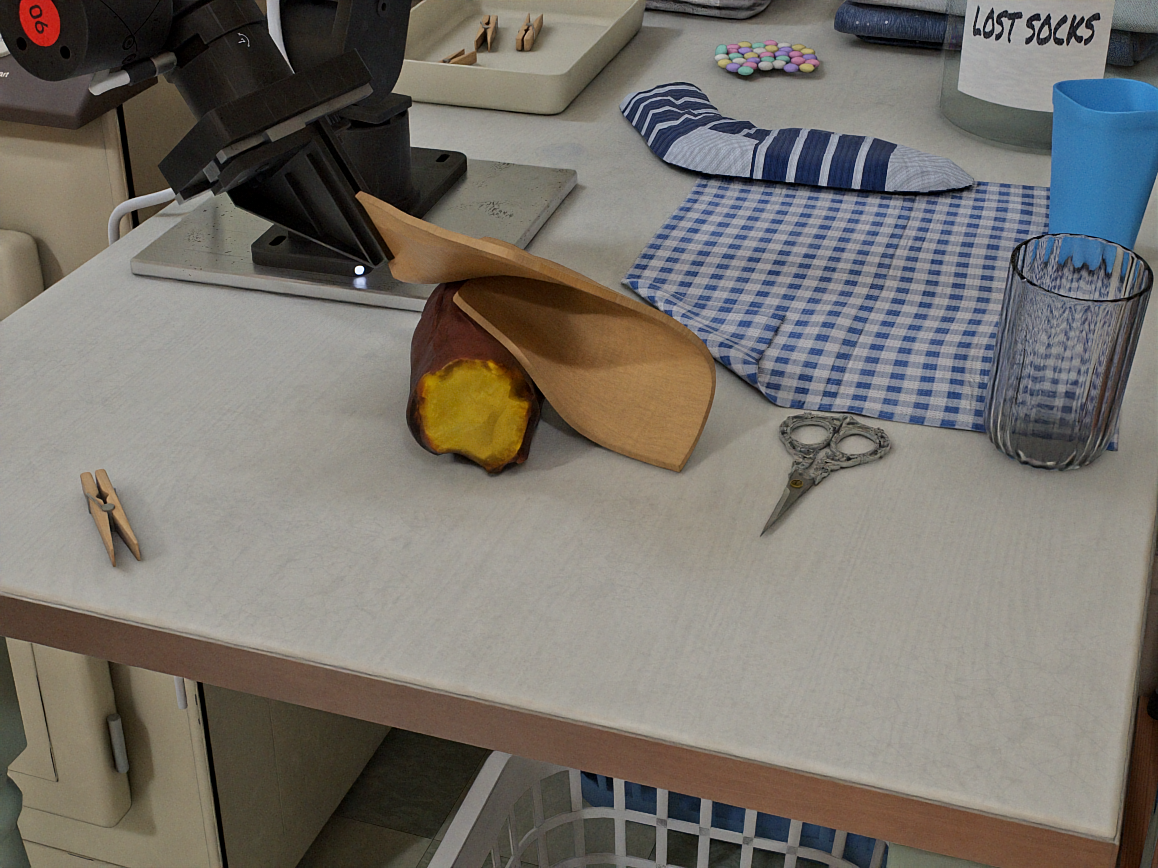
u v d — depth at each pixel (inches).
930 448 34.41
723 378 36.96
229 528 31.95
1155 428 35.08
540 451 34.34
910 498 32.80
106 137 50.54
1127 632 29.14
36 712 61.09
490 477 33.49
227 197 44.64
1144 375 37.04
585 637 29.05
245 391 36.50
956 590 30.20
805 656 28.59
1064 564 30.89
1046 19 46.29
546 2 58.95
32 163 51.99
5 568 30.84
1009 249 42.66
